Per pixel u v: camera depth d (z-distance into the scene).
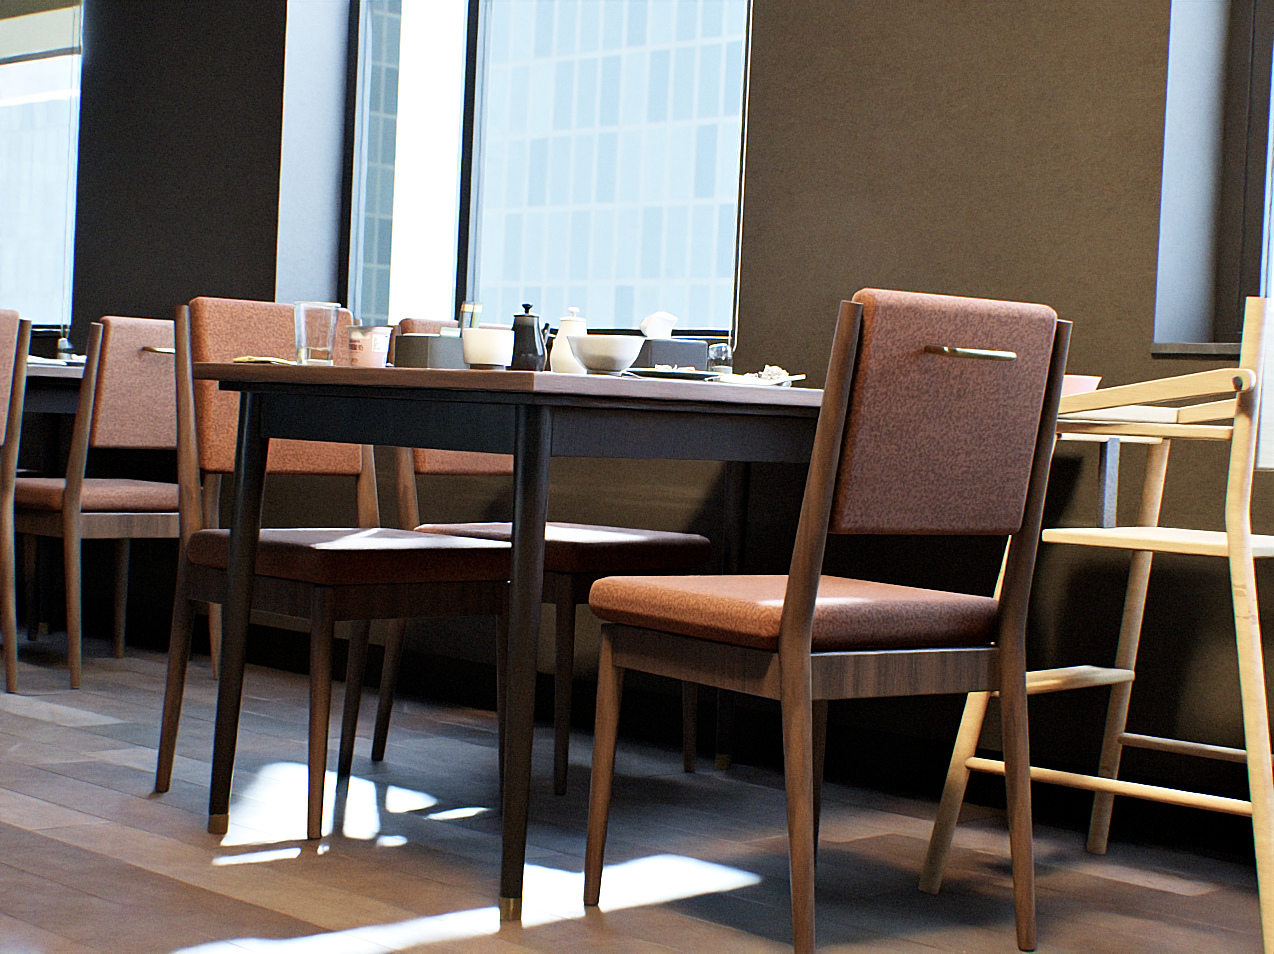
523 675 2.972
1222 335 3.935
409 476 4.202
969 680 2.925
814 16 4.360
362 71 5.731
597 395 2.985
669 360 3.577
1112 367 3.864
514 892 2.969
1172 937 3.050
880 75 4.240
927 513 2.811
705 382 3.141
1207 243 3.918
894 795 4.112
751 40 4.478
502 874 2.976
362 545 3.500
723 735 4.311
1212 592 3.720
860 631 2.838
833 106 4.322
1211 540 3.122
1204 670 3.728
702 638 2.894
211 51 5.841
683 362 3.594
